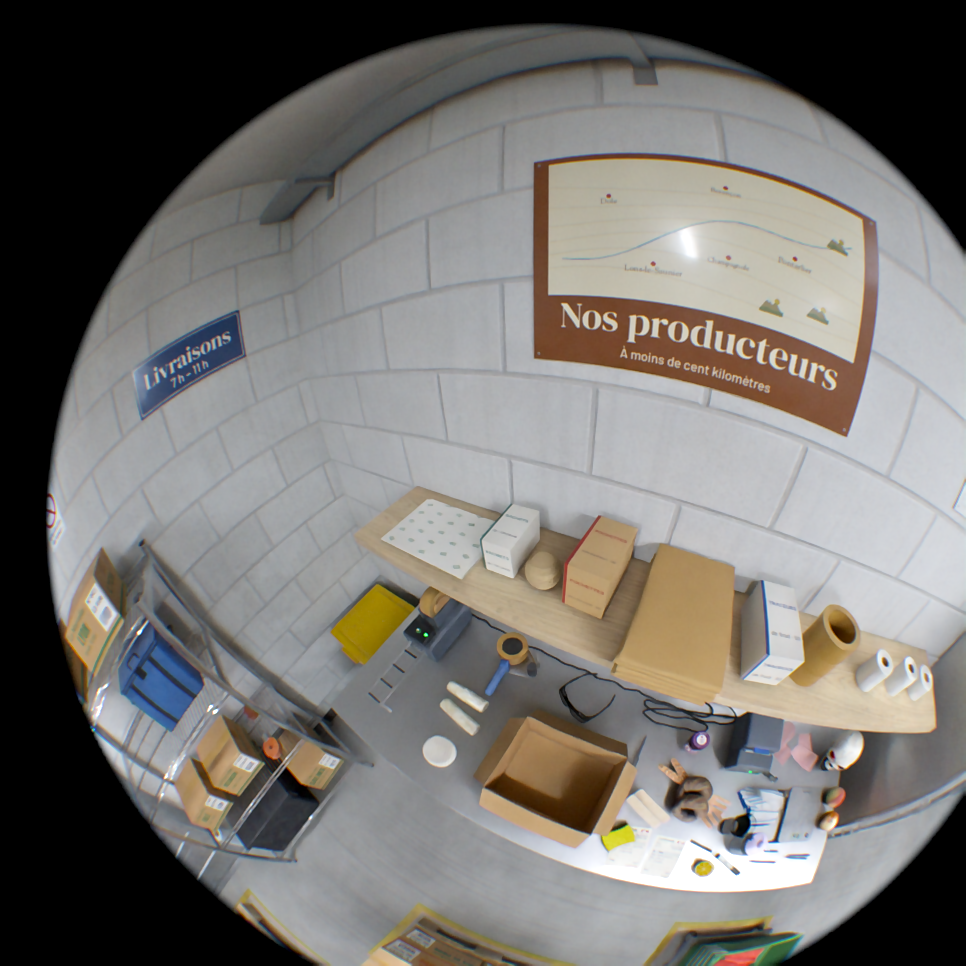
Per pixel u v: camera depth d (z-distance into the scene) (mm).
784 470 446
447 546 743
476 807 634
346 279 597
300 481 1092
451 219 413
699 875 382
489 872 858
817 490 426
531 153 273
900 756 278
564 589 598
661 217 294
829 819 342
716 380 424
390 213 428
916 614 362
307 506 1159
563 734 706
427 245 469
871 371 260
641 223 314
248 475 842
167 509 505
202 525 673
